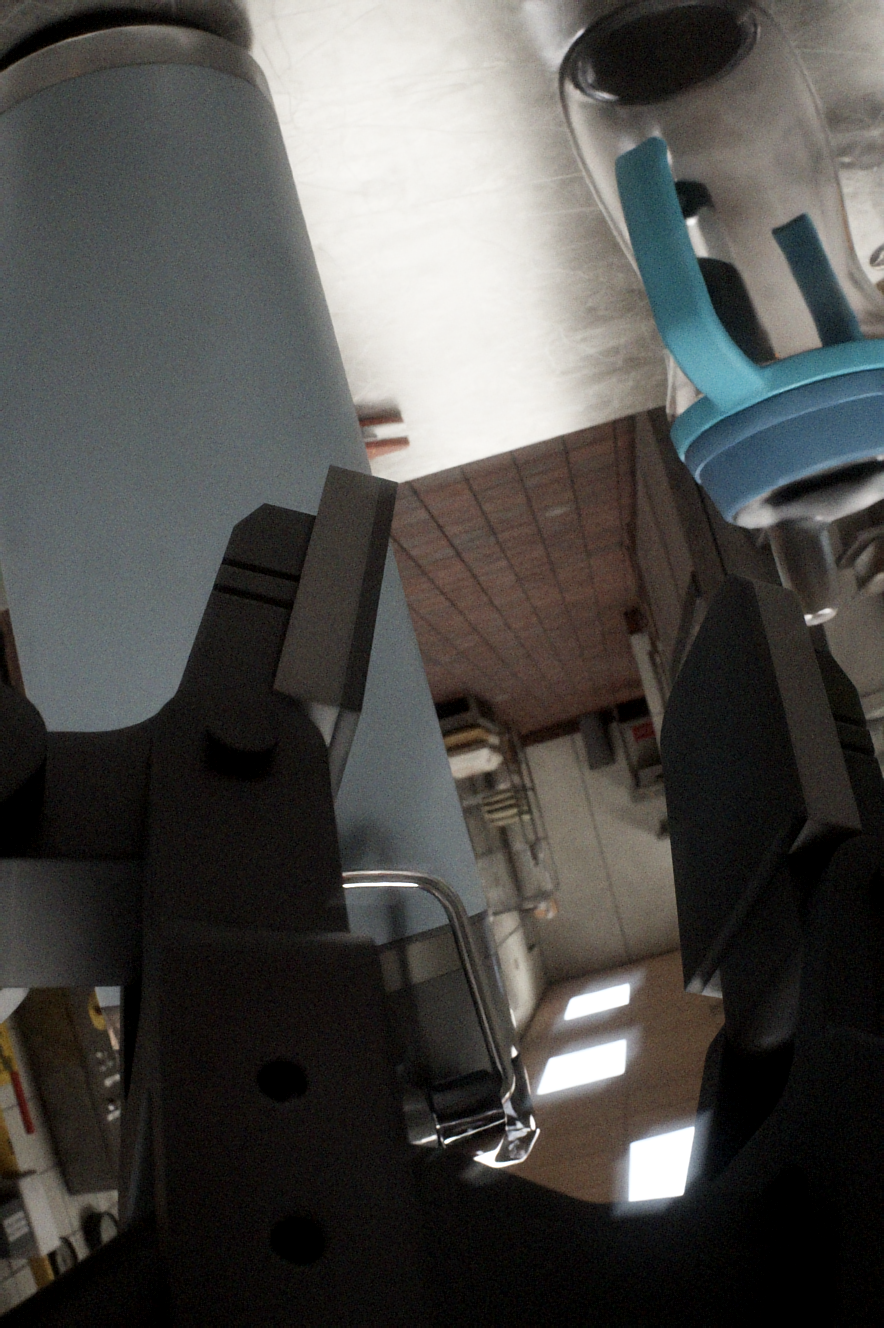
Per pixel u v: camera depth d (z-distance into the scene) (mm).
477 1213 66
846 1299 58
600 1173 5491
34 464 238
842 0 311
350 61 300
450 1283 61
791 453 281
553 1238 65
